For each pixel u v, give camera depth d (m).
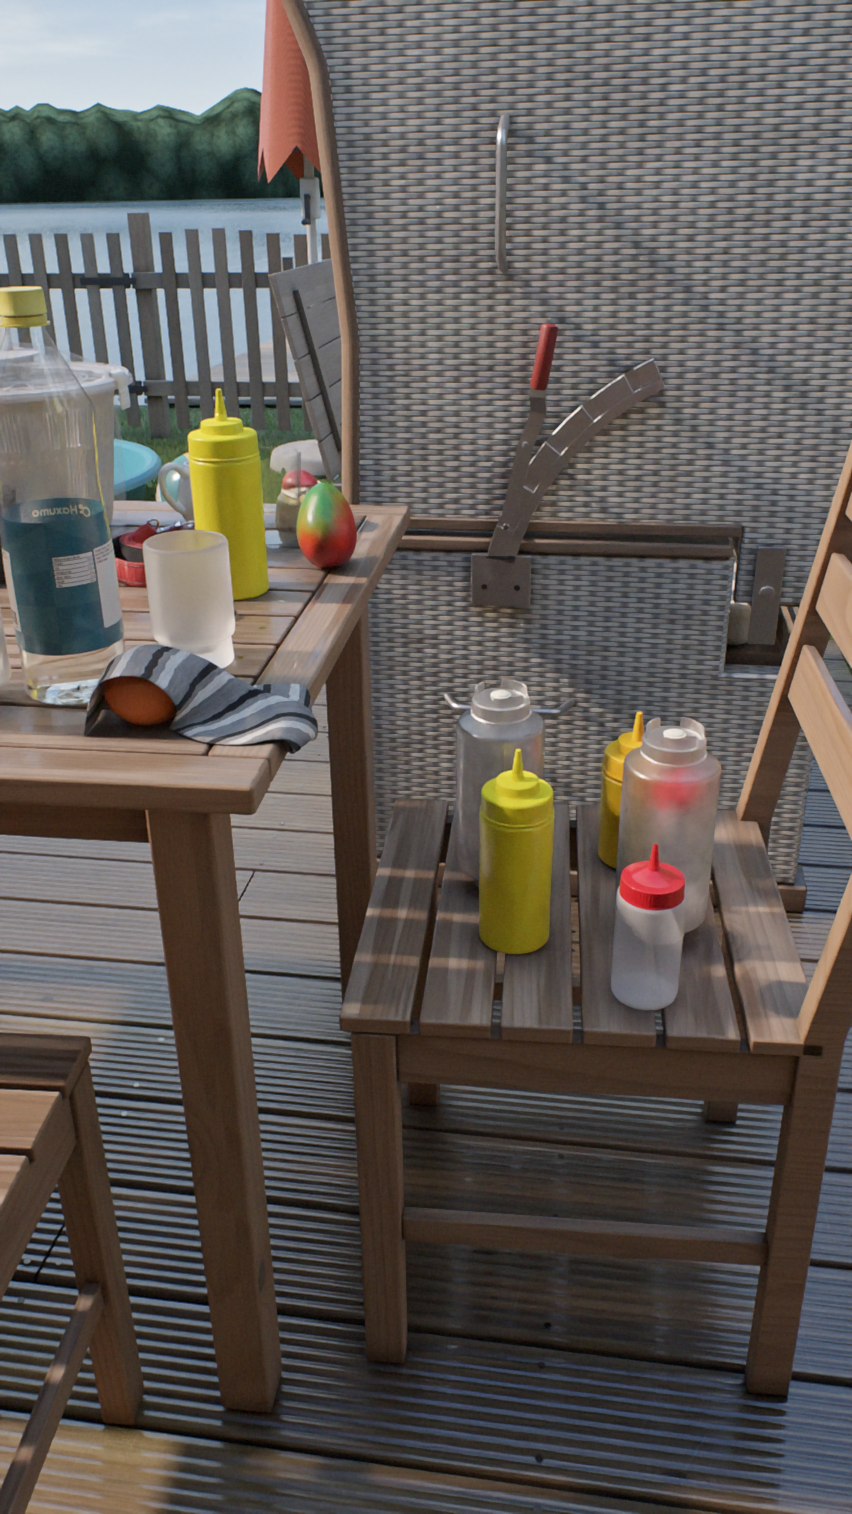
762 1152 1.514
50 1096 0.972
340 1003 1.798
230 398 5.682
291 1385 1.231
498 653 1.888
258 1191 1.105
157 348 5.686
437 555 1.835
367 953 1.146
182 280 5.501
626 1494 1.125
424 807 1.411
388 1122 1.107
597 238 1.615
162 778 0.844
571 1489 1.135
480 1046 1.064
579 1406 1.203
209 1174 1.066
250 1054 1.055
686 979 1.102
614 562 1.797
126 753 0.882
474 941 1.162
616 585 1.811
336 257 1.678
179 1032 1.000
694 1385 1.224
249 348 5.568
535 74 1.543
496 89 1.558
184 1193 1.473
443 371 1.721
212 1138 1.047
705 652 1.835
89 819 0.950
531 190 1.602
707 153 1.551
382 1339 1.235
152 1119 1.582
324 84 1.585
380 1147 1.121
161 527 1.472
